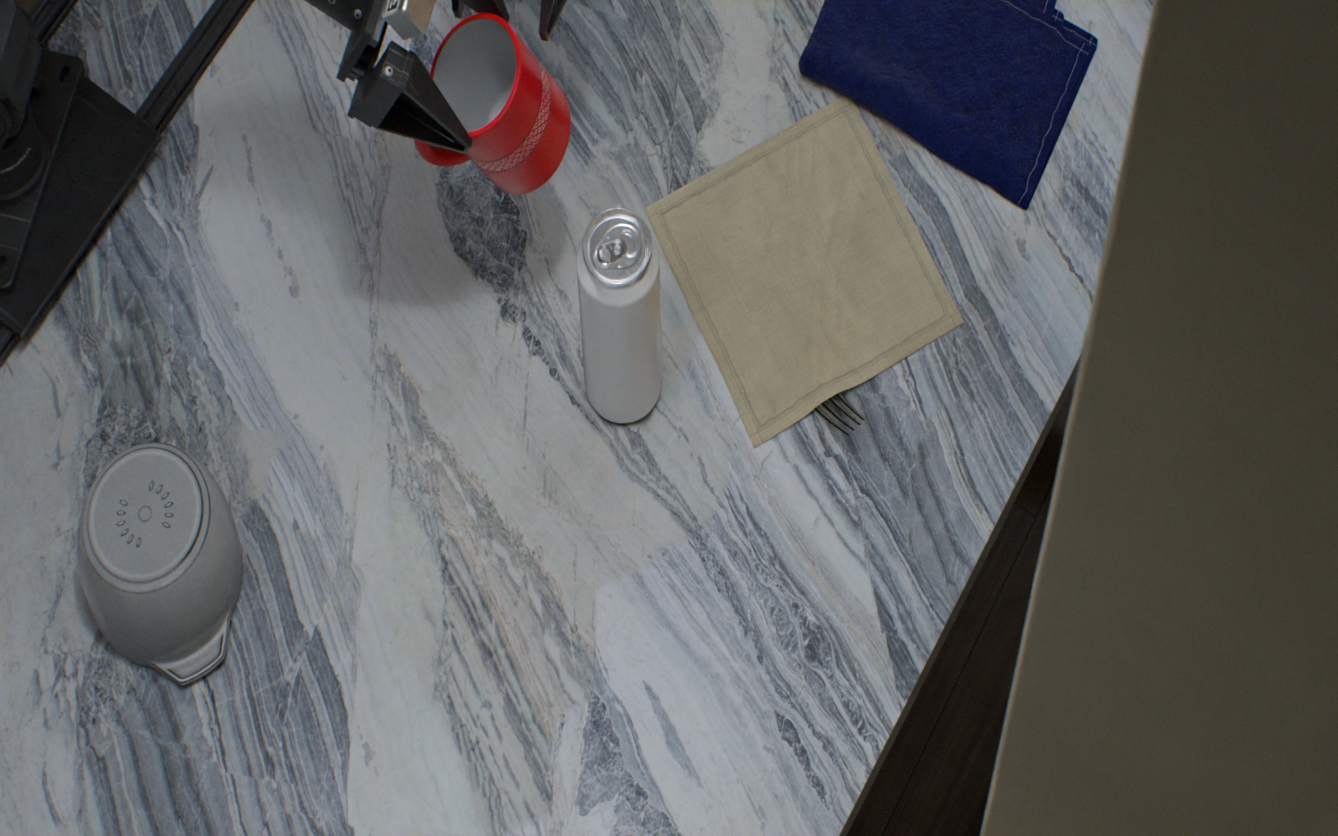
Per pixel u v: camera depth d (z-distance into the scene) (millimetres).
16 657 1879
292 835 1821
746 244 2018
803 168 2050
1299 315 741
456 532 1920
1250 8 667
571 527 1921
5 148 1955
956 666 2704
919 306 1997
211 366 1980
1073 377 1994
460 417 1960
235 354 1984
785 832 1820
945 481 1935
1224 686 913
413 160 2057
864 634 1883
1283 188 708
